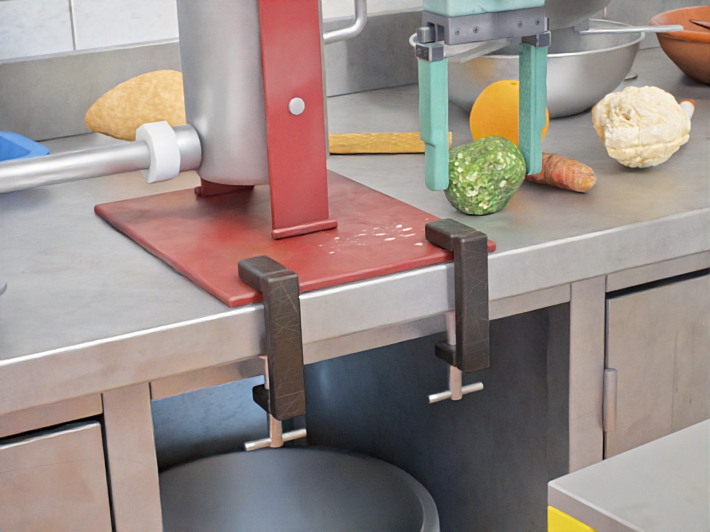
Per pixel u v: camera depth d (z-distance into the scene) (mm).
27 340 867
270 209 1085
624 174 1164
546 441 1153
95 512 921
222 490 1369
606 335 1088
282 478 1376
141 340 875
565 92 1318
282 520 1381
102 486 919
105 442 916
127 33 1409
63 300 933
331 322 935
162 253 997
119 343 868
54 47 1379
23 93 1357
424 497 1266
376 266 945
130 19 1406
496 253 985
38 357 847
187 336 889
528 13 1032
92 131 1398
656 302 1099
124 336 870
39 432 898
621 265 1038
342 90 1515
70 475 906
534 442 1170
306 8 979
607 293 1091
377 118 1402
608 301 1078
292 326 903
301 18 979
